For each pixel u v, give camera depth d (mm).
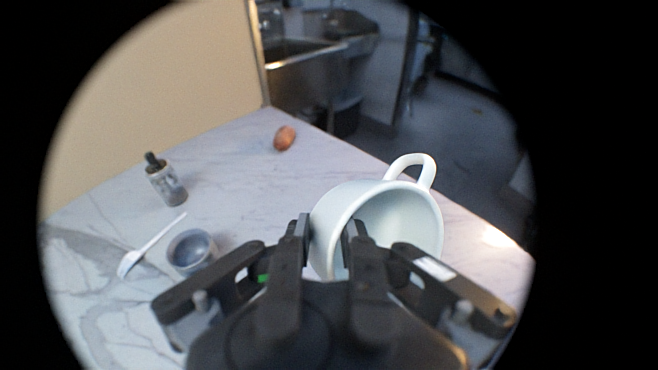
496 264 382
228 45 711
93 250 523
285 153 694
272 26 1292
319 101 1217
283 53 1399
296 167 641
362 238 108
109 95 590
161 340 367
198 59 685
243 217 537
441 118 2213
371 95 1922
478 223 448
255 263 110
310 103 1189
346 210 127
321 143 709
